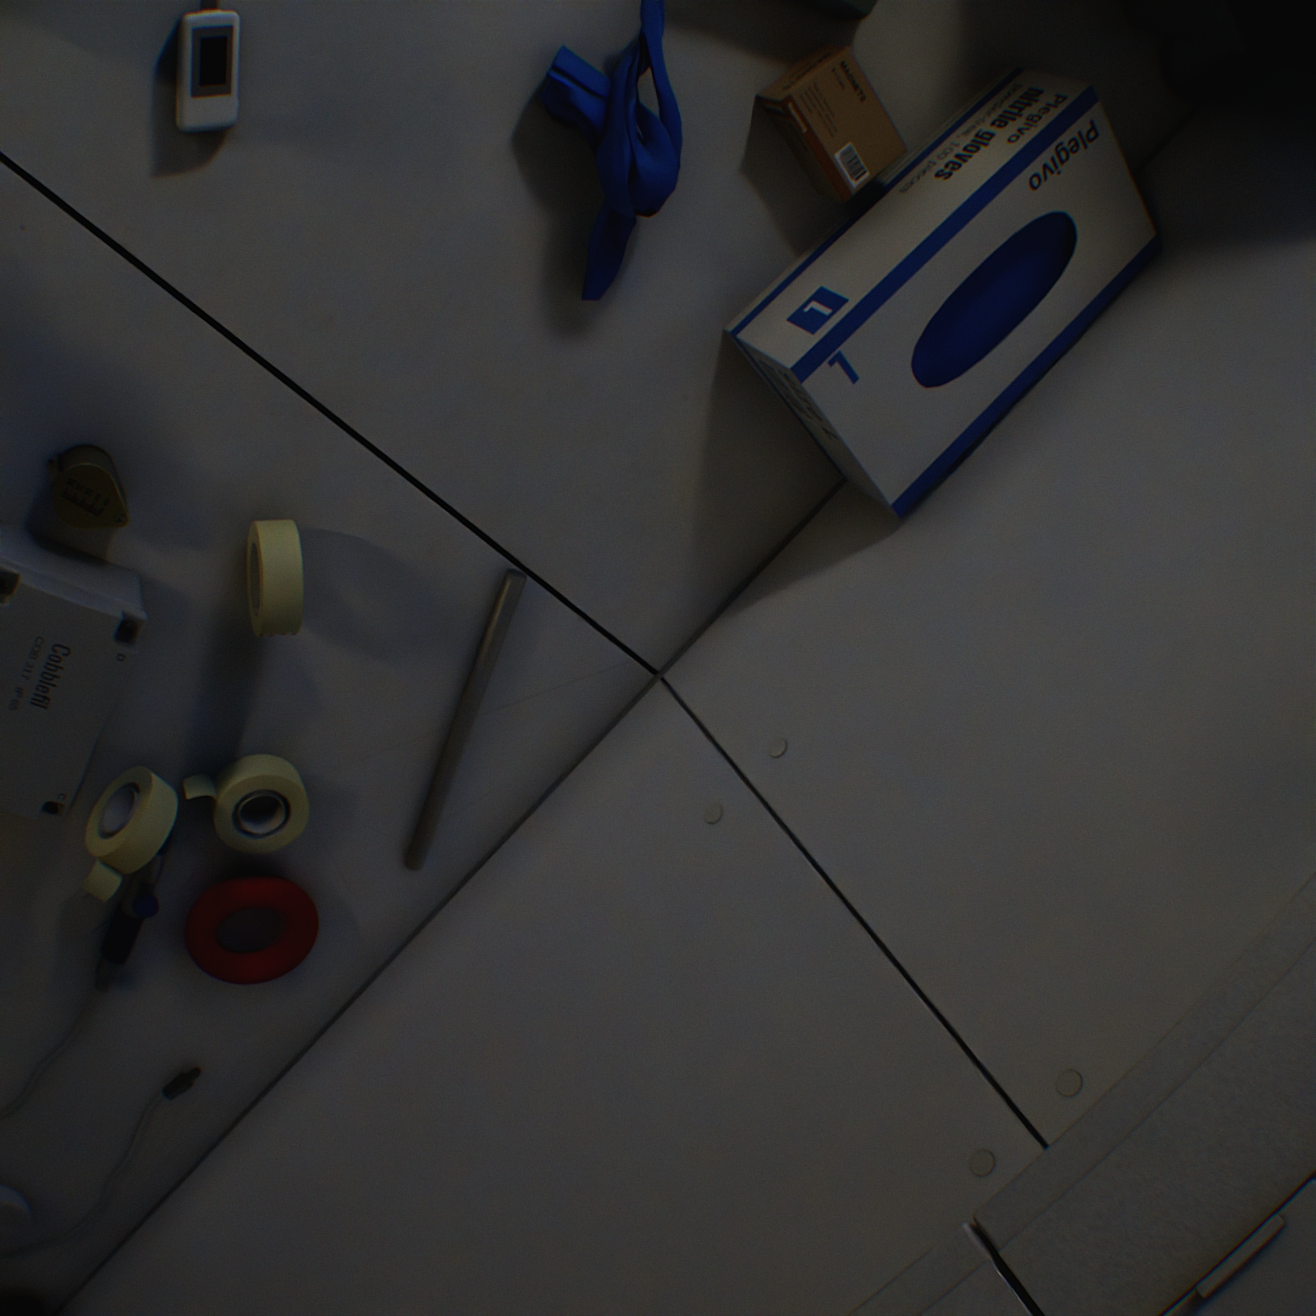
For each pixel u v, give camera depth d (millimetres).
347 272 493
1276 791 439
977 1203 438
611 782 689
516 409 570
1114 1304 235
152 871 600
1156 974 438
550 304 546
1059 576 560
